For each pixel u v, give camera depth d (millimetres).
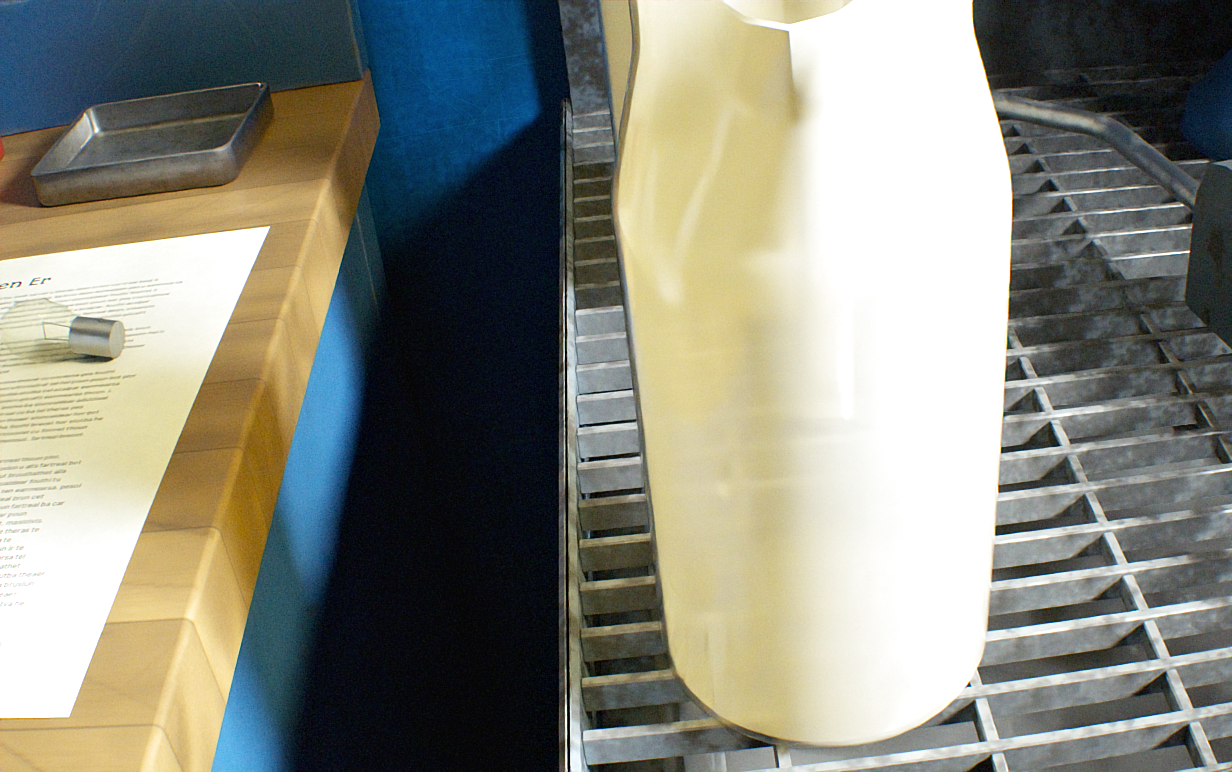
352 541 675
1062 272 600
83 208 668
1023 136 710
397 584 772
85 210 665
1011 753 380
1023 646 418
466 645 982
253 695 487
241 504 467
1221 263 506
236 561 454
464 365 904
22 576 426
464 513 969
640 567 575
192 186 666
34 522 450
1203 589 519
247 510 473
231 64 758
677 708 447
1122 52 778
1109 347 543
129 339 548
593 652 443
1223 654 395
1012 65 783
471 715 973
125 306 572
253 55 755
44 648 396
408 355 899
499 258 863
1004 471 491
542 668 1051
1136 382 526
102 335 525
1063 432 500
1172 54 779
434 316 884
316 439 627
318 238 623
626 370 569
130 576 422
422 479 884
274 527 543
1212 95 671
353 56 758
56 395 518
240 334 542
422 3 774
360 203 777
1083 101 743
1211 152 668
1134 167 669
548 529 978
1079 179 672
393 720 716
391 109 808
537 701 1070
